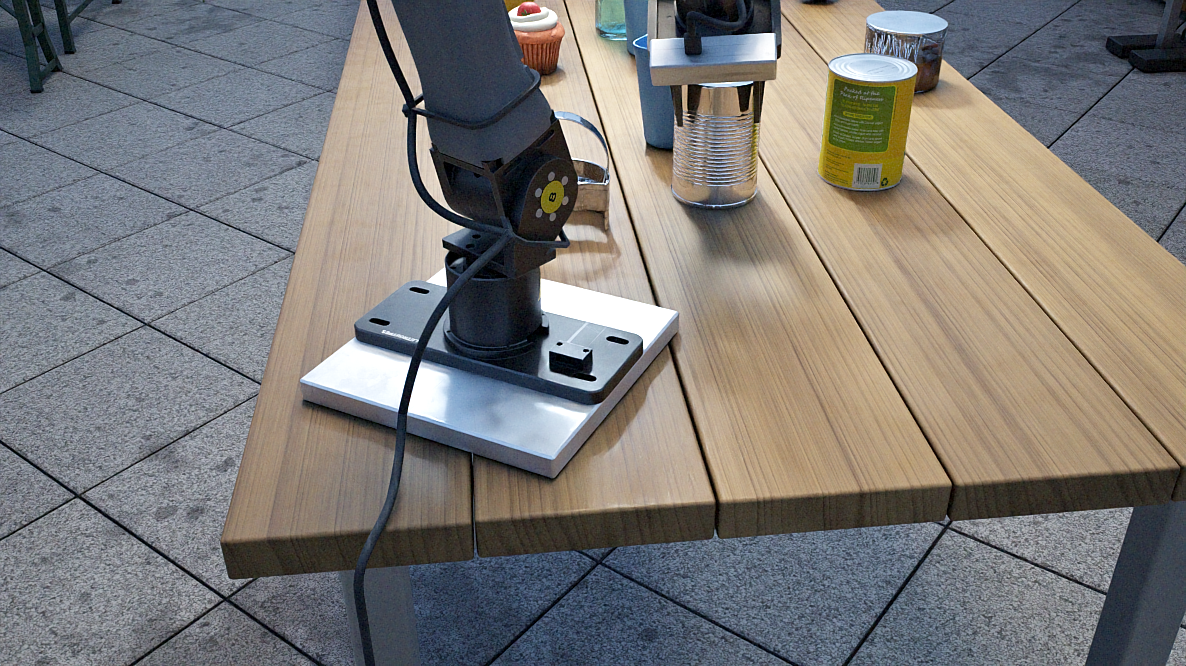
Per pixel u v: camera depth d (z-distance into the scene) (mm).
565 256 903
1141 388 738
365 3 1541
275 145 3224
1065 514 1836
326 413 721
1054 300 837
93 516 1852
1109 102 3456
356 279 873
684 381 750
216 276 2553
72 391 2163
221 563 1755
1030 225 943
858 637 1616
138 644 1613
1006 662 1574
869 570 1730
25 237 2728
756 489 653
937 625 1634
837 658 1582
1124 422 706
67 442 2025
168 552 1778
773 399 731
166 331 2351
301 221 2791
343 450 688
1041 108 3418
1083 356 777
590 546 652
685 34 789
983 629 1626
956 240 921
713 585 1706
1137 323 808
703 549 1773
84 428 2061
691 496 649
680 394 737
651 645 1605
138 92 3604
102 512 1872
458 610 1666
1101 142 3186
